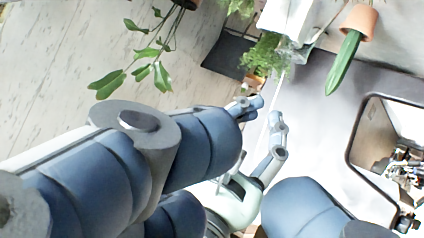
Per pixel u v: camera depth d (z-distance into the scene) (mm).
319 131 1173
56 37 2854
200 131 81
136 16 3355
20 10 2590
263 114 1257
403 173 1283
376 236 87
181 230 93
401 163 1122
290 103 1227
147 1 3390
